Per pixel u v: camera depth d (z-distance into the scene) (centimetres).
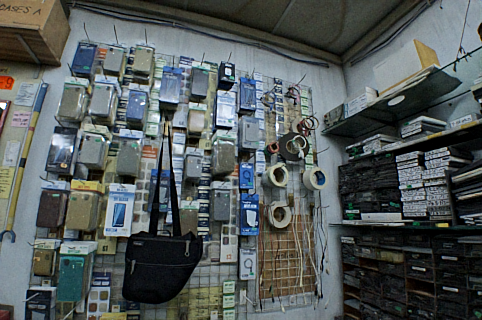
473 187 56.5
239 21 128.4
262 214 97.2
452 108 82.0
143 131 97.2
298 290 100.3
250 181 100.6
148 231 86.0
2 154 77.7
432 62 80.9
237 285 93.0
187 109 103.8
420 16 95.5
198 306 85.0
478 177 55.5
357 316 97.5
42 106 86.6
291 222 105.9
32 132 80.3
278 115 118.5
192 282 88.0
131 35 106.9
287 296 96.4
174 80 96.2
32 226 75.6
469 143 75.1
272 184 97.9
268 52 131.5
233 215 98.0
